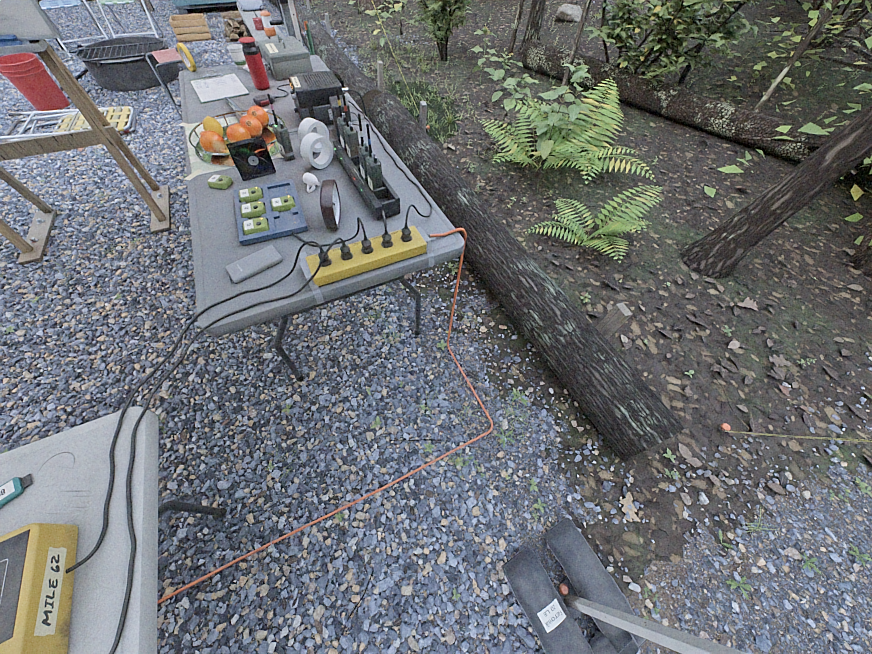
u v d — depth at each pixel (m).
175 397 1.419
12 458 0.595
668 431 1.129
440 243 0.965
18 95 3.178
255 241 0.939
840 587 1.096
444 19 3.674
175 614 1.018
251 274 0.862
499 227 1.724
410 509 1.189
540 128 2.357
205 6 4.942
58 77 1.517
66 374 1.478
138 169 2.123
